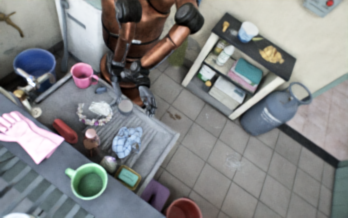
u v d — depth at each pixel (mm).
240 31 1665
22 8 1541
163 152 1190
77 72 1247
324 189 2233
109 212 782
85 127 1159
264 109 1987
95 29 1601
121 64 1102
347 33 1493
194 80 2318
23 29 1657
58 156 825
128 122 1240
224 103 2247
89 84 1258
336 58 1638
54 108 1162
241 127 2325
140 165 1141
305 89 1849
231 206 1881
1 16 1399
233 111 2259
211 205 1838
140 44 1206
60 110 1165
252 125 2172
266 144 2307
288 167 2242
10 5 1451
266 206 1969
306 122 2634
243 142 2238
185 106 2256
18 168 1563
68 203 1544
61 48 2173
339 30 1506
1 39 1549
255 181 2060
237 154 2149
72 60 2150
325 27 1538
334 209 2103
